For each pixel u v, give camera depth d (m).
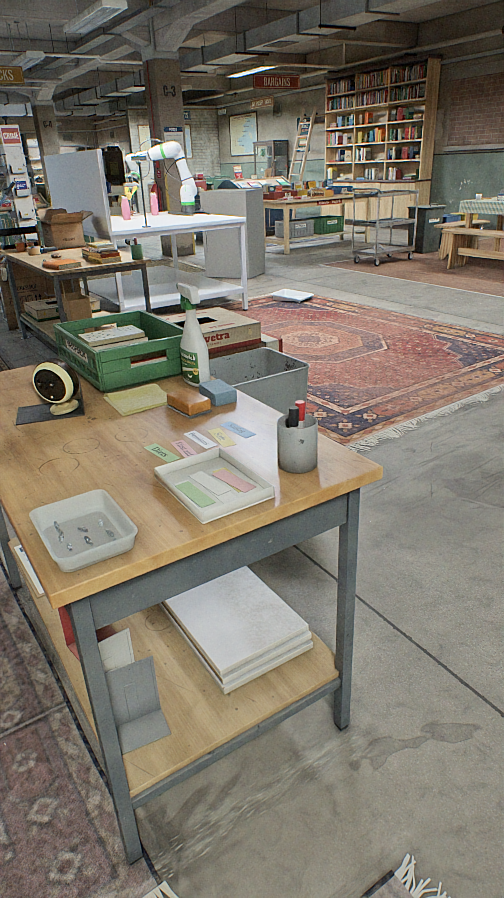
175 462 1.159
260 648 1.413
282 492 1.081
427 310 5.391
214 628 1.481
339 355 4.281
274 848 1.242
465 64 9.607
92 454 1.260
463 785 1.346
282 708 1.337
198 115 15.745
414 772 1.380
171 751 1.236
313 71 12.534
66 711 1.574
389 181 11.062
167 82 8.245
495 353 4.162
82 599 0.918
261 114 14.405
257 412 1.430
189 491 1.088
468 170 10.078
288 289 6.179
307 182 9.313
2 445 1.323
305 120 13.146
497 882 1.166
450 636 1.761
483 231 6.813
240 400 1.506
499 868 1.188
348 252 8.839
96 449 1.282
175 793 1.360
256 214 7.090
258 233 7.217
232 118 15.453
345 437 3.030
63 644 1.528
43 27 9.121
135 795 1.171
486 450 2.837
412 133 10.516
